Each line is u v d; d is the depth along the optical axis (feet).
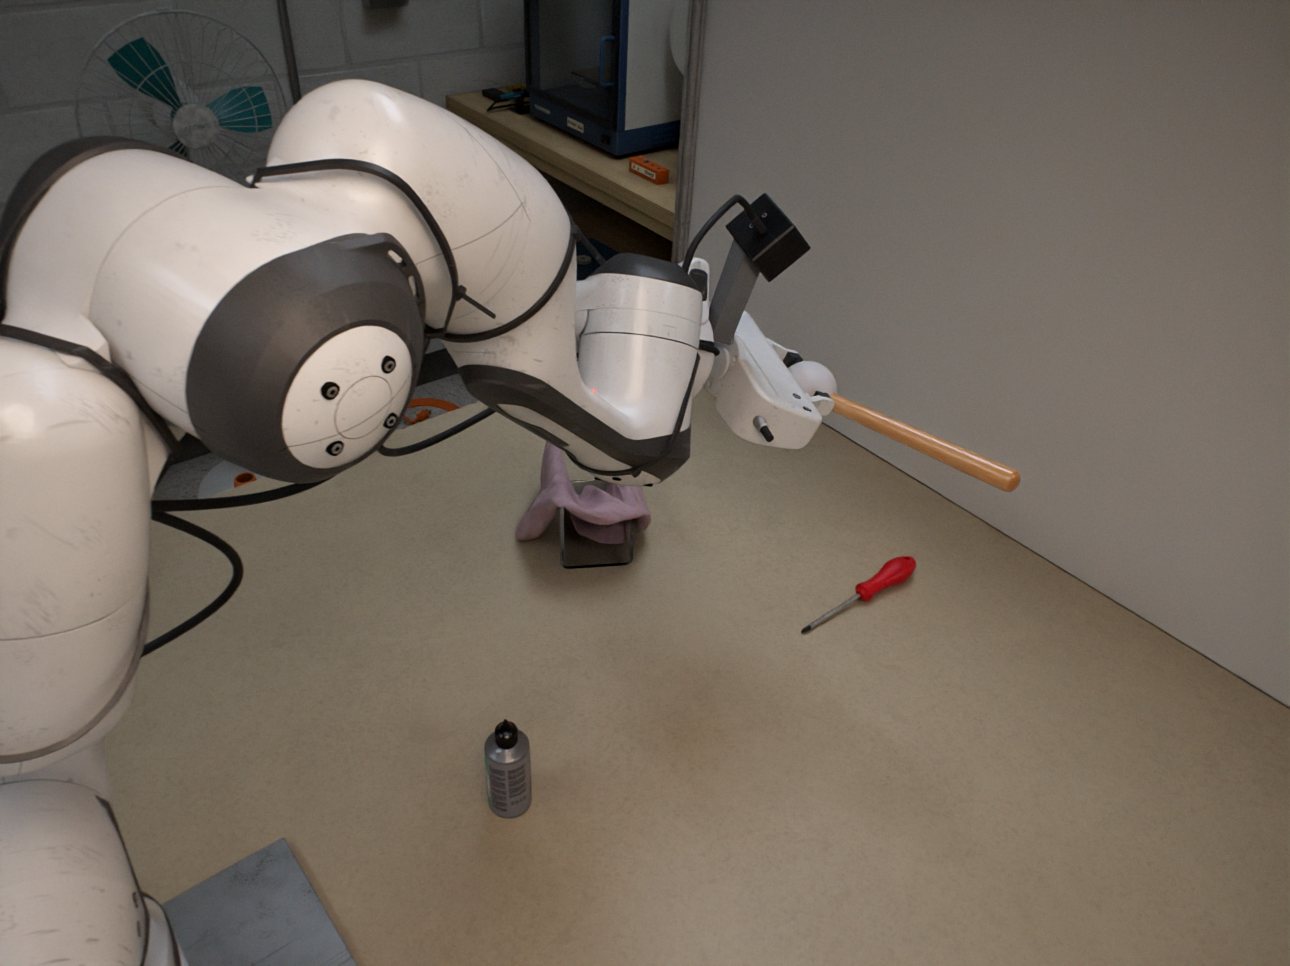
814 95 4.343
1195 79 3.133
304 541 4.111
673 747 3.352
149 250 1.300
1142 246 3.452
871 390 4.703
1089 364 3.770
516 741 2.951
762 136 4.671
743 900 2.915
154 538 4.080
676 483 4.566
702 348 2.822
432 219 1.517
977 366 4.177
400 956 2.731
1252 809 3.263
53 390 1.255
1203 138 3.176
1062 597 4.061
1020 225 3.789
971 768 3.342
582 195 10.603
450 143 1.566
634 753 3.324
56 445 1.241
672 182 7.442
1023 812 3.210
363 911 2.831
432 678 3.546
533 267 1.785
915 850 3.078
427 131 1.529
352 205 1.465
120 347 1.324
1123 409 3.726
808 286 4.784
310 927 2.745
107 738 3.268
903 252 4.268
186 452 9.188
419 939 2.773
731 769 3.291
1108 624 3.945
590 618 3.830
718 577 4.057
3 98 6.950
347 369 1.290
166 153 1.534
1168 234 3.369
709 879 2.964
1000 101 3.673
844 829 3.126
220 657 3.576
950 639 3.833
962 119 3.822
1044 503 4.158
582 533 4.114
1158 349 3.538
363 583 3.925
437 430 4.819
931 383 4.403
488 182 1.631
